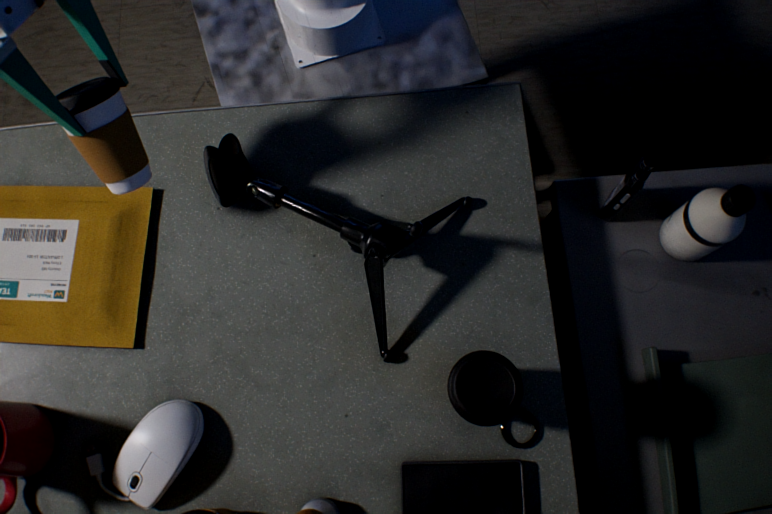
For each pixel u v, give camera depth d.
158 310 0.728
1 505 0.654
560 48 1.672
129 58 1.720
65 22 1.759
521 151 0.757
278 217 0.749
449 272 0.725
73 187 0.761
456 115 0.772
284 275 0.732
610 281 0.774
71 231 0.737
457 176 0.752
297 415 0.693
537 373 0.693
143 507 0.668
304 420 0.691
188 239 0.747
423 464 0.664
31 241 0.736
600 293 0.771
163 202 0.760
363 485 0.672
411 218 0.742
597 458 0.725
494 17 1.702
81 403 0.706
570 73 1.653
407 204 0.747
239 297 0.728
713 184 0.799
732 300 0.762
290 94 0.927
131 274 0.729
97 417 0.701
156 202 0.760
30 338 0.717
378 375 0.700
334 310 0.719
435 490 0.657
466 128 0.767
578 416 0.821
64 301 0.716
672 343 0.753
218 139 0.777
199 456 0.687
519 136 0.761
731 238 0.682
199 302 0.728
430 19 0.948
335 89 0.926
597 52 1.665
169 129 0.783
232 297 0.728
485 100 0.775
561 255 0.800
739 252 0.776
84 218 0.741
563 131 1.614
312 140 0.772
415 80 0.924
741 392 0.717
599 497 0.716
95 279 0.721
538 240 0.729
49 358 0.720
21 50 1.744
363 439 0.684
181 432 0.661
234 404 0.699
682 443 0.718
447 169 0.755
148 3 1.760
